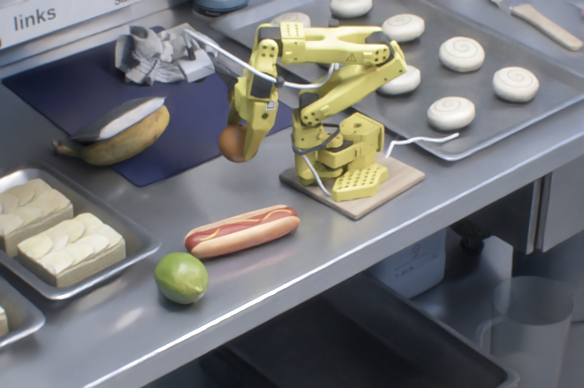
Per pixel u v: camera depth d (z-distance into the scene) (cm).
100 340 157.3
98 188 182.8
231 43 216.6
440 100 197.4
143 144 187.5
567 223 205.8
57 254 163.4
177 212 178.4
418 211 179.0
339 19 223.2
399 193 182.4
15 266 162.0
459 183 184.4
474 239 279.5
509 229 206.0
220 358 242.5
